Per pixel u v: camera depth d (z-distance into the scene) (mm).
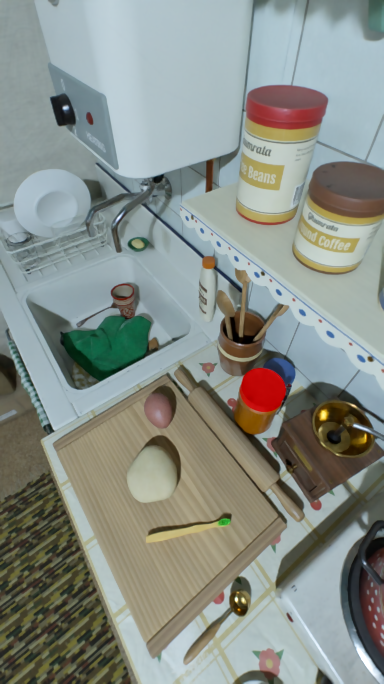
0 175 1077
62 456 639
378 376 291
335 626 443
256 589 524
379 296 319
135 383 767
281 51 432
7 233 1049
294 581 477
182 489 602
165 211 934
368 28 343
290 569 541
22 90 967
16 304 927
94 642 1102
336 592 466
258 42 454
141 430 673
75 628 1124
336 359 620
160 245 1044
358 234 306
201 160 513
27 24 883
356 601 450
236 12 400
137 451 646
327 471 531
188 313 909
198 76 424
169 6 356
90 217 783
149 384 744
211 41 405
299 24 398
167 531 547
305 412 596
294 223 410
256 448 630
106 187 1219
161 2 350
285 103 317
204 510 580
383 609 386
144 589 509
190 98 437
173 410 702
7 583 1201
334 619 447
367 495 613
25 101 988
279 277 347
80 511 594
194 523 567
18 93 967
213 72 432
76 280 1032
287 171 353
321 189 293
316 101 322
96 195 1317
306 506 601
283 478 632
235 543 548
